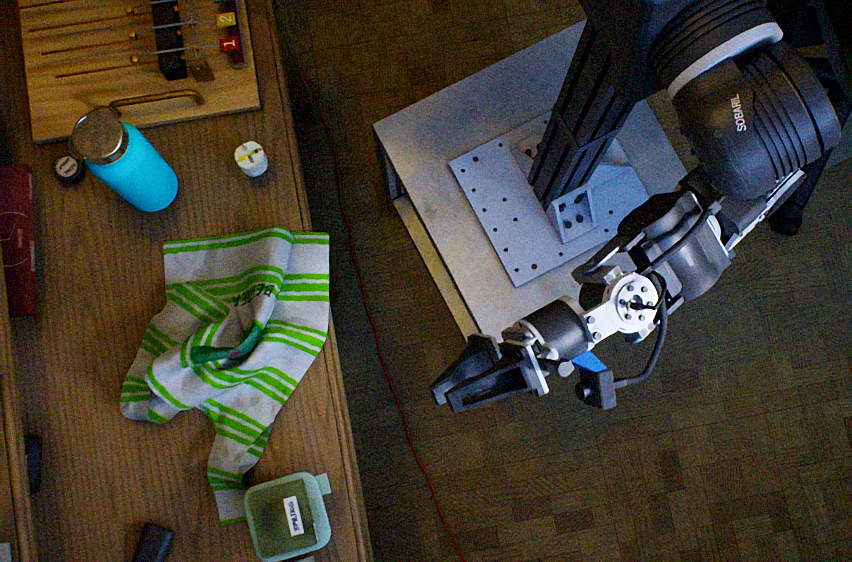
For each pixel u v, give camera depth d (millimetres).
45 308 1225
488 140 1484
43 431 1200
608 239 1456
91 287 1230
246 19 1272
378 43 2007
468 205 1466
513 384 830
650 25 733
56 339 1219
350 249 1935
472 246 1456
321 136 1973
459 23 2017
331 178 1959
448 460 1869
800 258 1942
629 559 1842
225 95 1253
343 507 1188
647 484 1865
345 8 2019
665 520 1855
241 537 1181
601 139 1150
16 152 1258
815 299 1928
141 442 1199
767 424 1887
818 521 1857
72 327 1221
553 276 1450
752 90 716
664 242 894
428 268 1790
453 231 1460
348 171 1962
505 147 1472
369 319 1909
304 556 1178
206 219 1246
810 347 1913
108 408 1205
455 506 1855
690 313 1921
